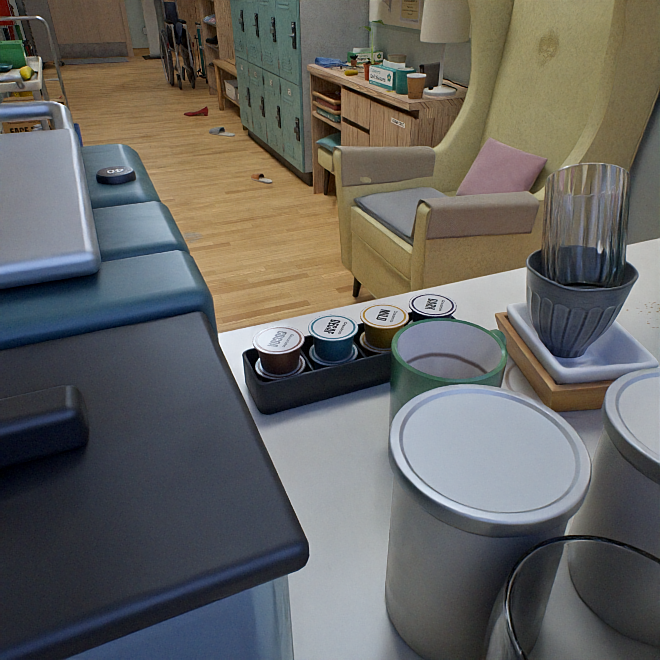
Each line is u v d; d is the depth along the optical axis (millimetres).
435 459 271
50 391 126
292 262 2817
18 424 118
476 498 251
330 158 3343
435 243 1732
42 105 332
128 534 108
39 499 116
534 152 2050
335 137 3316
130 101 6217
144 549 105
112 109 5870
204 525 110
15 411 120
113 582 100
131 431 132
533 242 1891
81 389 146
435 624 293
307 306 2449
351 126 2933
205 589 101
